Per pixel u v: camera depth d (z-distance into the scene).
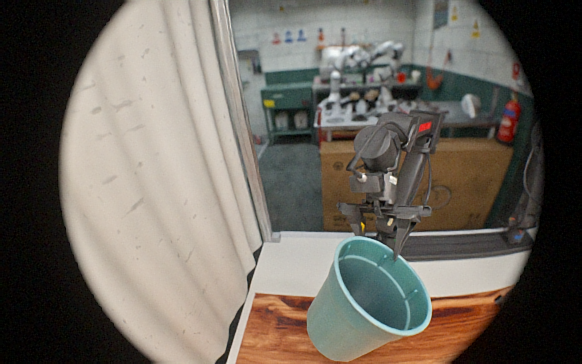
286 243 0.763
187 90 0.388
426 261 0.637
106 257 0.214
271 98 3.144
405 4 2.760
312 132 3.362
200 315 0.391
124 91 0.253
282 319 0.531
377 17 2.902
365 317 0.230
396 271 0.355
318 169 2.737
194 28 0.396
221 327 0.467
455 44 1.927
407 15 2.832
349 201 1.619
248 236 0.700
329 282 0.297
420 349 0.428
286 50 3.271
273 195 2.317
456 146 1.370
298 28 3.095
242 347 0.473
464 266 0.602
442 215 1.598
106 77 0.223
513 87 1.239
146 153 0.295
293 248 0.740
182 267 0.355
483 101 1.614
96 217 0.215
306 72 3.410
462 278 0.569
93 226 0.207
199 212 0.410
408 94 3.343
